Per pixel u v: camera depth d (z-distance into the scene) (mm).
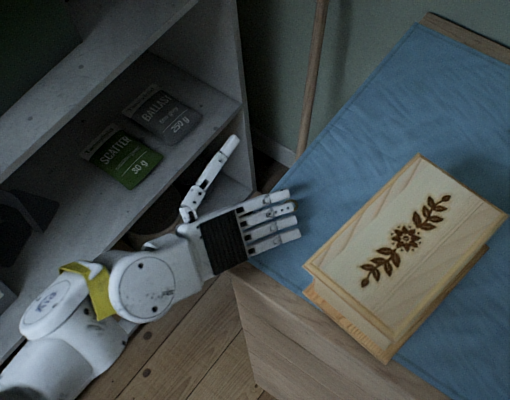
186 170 1720
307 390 1211
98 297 705
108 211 1339
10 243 1311
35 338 685
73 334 690
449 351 821
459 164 960
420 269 764
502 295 855
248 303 1003
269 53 1549
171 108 1426
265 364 1277
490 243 894
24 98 990
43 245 1307
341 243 786
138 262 716
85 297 711
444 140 983
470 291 860
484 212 798
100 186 1371
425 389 800
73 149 1423
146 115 1423
